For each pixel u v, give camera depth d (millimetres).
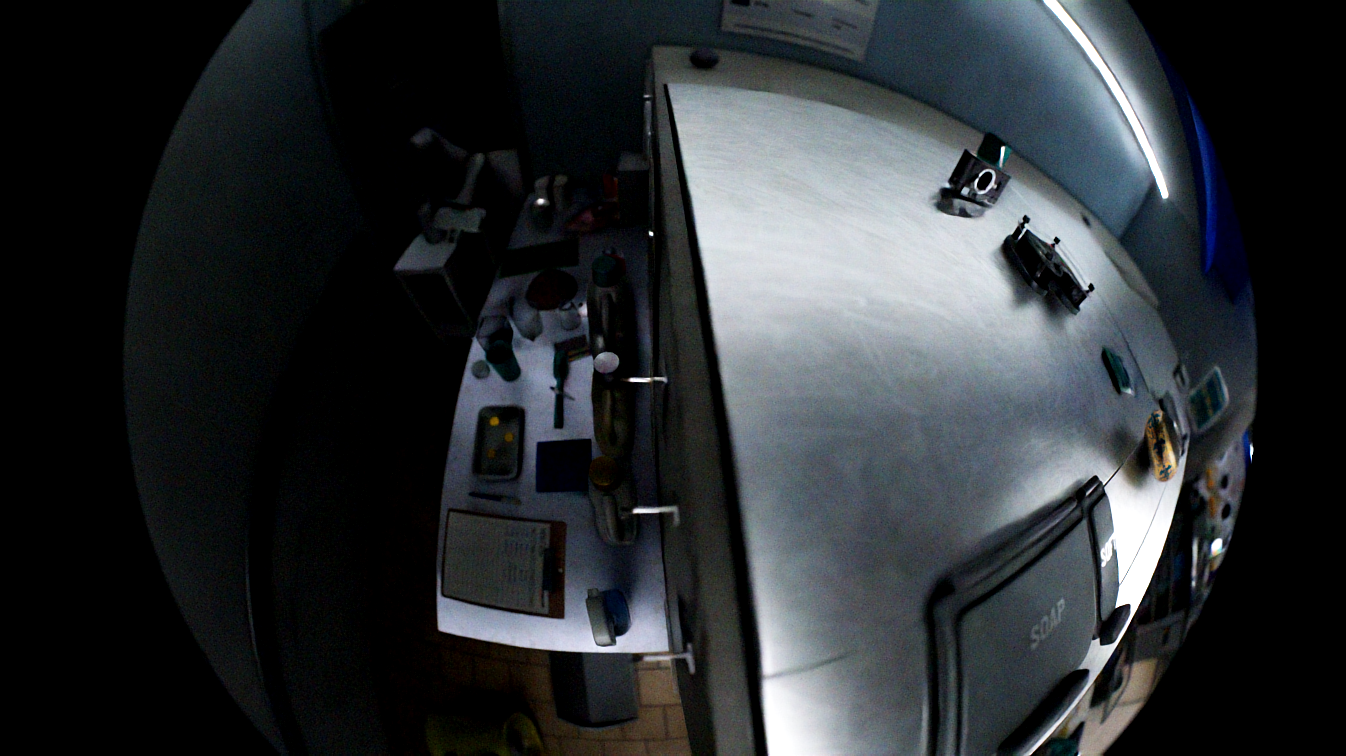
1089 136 873
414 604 1114
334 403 1102
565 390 897
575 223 1225
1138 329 377
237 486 407
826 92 687
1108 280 467
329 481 984
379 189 1238
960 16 659
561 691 742
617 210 1226
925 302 240
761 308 216
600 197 1409
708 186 295
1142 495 139
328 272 1033
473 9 1268
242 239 443
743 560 143
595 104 1153
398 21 757
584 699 702
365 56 686
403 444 1572
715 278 227
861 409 182
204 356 304
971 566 124
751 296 221
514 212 2268
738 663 113
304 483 811
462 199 945
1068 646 71
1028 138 1108
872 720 89
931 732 76
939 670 97
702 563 138
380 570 1155
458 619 541
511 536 675
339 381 1151
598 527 634
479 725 672
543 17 781
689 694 210
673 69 648
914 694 94
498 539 665
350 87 727
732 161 332
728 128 394
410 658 931
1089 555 106
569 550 681
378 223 1344
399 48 898
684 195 319
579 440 812
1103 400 211
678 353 197
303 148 644
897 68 993
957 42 787
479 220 977
